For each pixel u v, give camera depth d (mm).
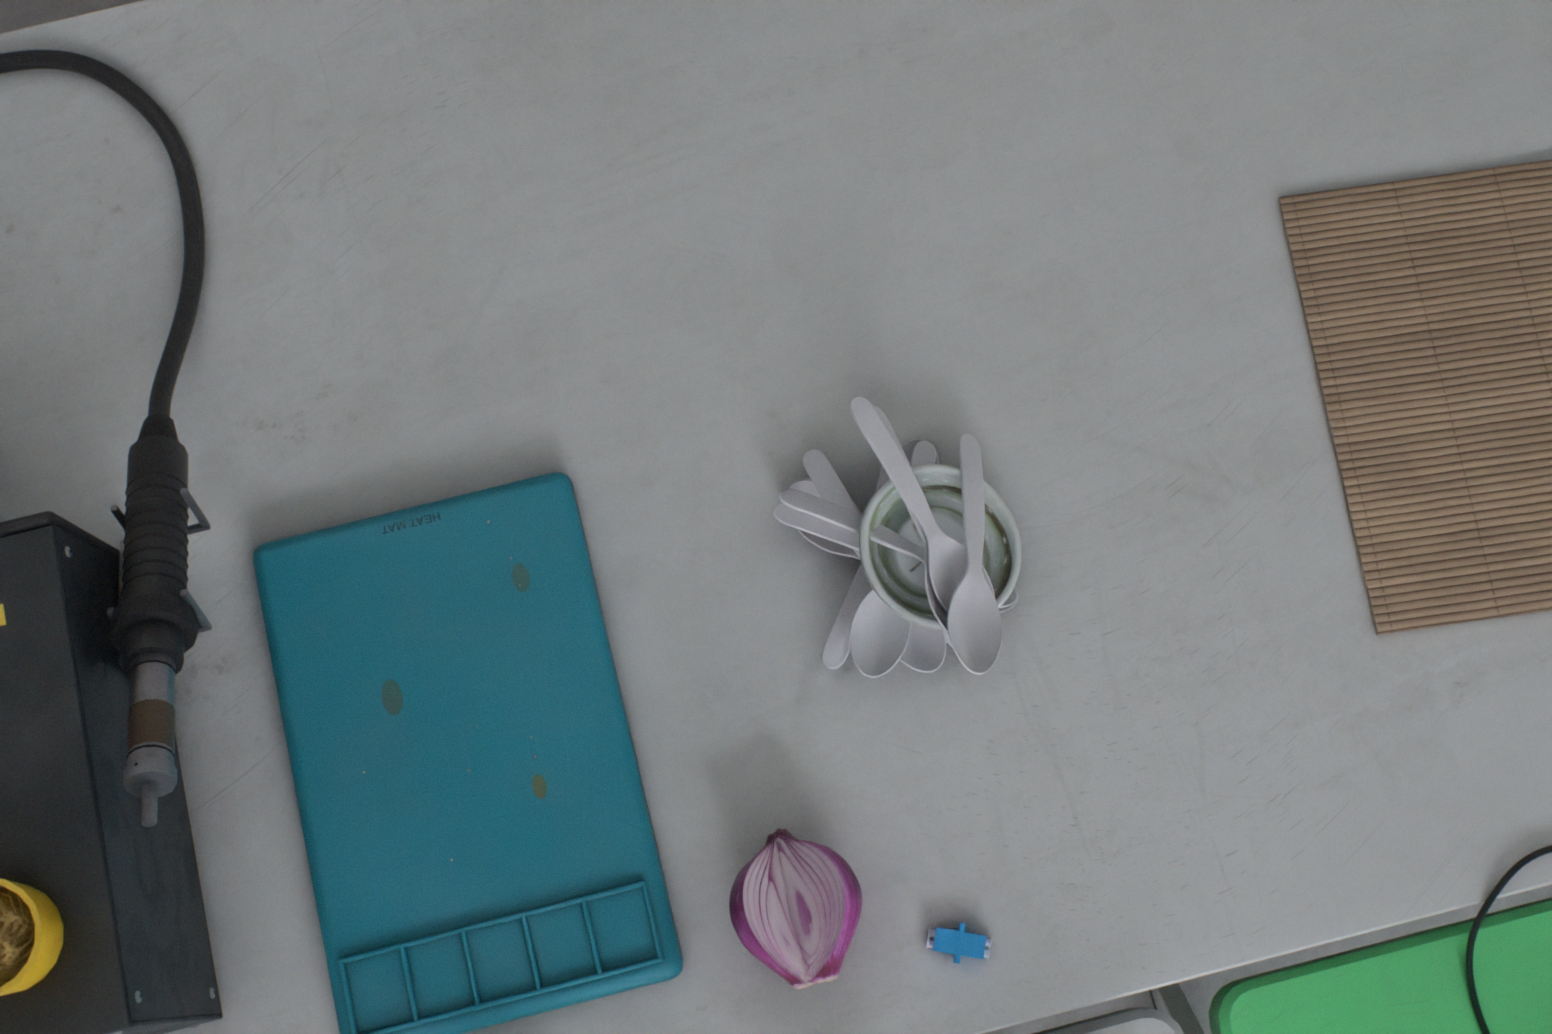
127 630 880
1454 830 964
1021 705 985
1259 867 961
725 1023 946
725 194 1064
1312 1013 961
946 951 943
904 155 1068
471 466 1025
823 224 1058
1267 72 1077
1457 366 1025
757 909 908
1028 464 1019
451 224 1062
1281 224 1053
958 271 1049
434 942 940
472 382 1037
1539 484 1007
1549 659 986
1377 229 1047
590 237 1058
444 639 980
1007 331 1039
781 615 1000
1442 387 1022
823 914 909
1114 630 995
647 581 1006
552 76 1085
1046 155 1066
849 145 1070
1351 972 966
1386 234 1046
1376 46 1080
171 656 878
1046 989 948
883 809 973
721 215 1060
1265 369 1031
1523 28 1081
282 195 1069
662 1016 948
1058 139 1069
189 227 1052
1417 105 1070
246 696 994
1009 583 975
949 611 940
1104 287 1045
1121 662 990
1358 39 1081
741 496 1018
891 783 976
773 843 931
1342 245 1045
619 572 1008
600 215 1062
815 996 949
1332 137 1066
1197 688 986
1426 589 993
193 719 992
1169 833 967
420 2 1099
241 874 970
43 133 1082
